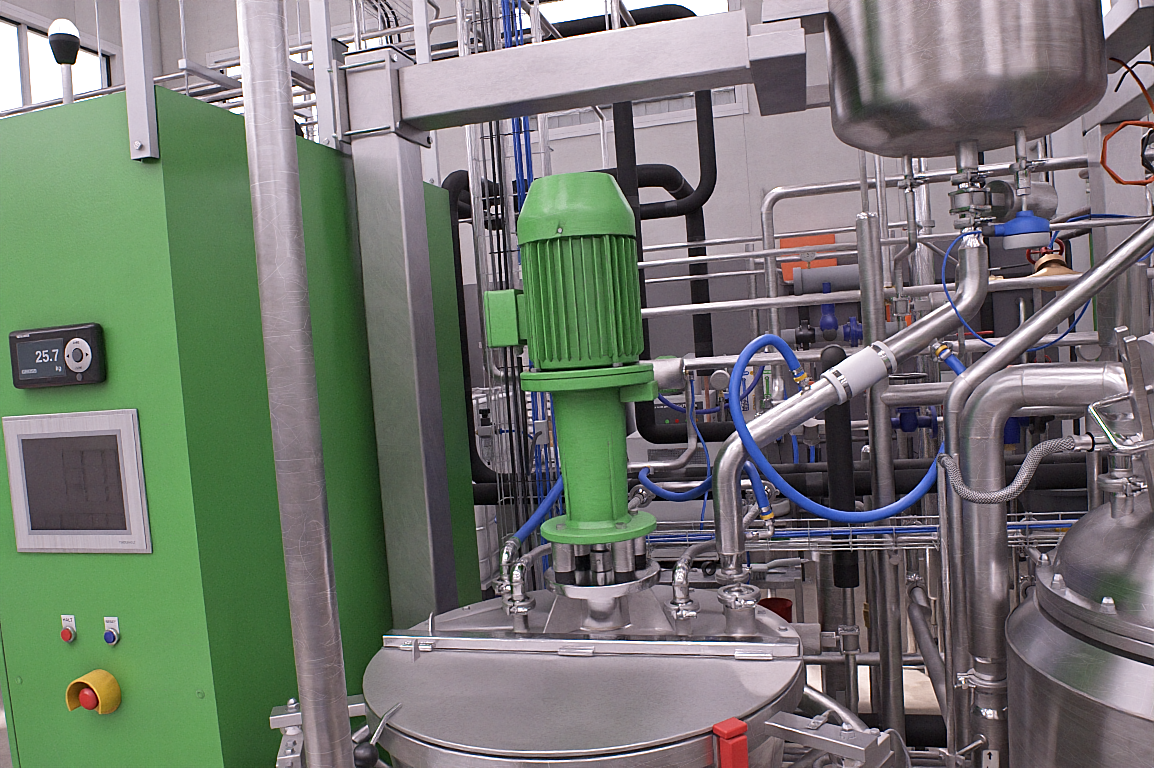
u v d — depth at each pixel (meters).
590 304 1.491
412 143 1.934
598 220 1.475
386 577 2.020
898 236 6.301
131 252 1.400
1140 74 2.048
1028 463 1.138
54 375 1.427
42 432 1.469
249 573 1.529
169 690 1.441
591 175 1.502
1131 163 2.360
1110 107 2.269
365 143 1.885
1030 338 1.452
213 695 1.417
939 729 2.398
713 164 3.429
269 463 1.609
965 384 1.485
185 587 1.417
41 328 1.435
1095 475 1.730
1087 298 1.428
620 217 1.502
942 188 6.197
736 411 1.543
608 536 1.496
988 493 1.143
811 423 2.706
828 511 1.554
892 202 6.296
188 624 1.420
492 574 4.524
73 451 1.451
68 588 1.486
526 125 2.154
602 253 1.489
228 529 1.482
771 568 2.868
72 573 1.481
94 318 1.429
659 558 6.370
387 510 1.932
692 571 3.024
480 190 2.576
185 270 1.415
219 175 1.514
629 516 1.593
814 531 2.124
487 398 4.628
